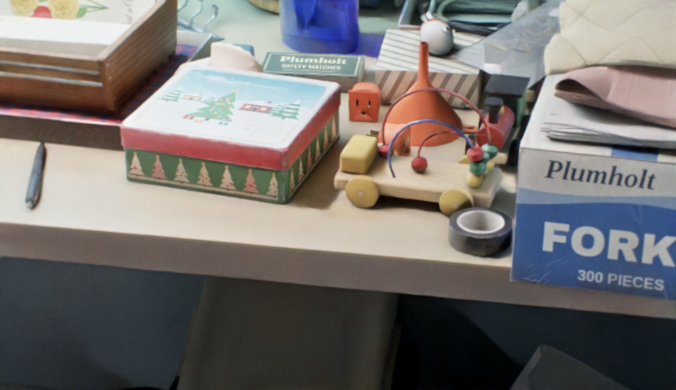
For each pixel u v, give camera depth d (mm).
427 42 1563
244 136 1461
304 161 1492
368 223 1430
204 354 2141
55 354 2391
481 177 1428
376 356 2107
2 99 1614
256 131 1470
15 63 1580
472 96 1636
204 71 1598
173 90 1556
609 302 1357
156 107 1520
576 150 1293
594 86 1292
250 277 1416
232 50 1622
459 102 1641
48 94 1591
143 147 1483
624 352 2197
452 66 1641
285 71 1692
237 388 2107
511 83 1558
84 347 2374
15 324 2379
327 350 2126
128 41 1593
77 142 1573
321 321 2152
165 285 2293
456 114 1601
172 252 1419
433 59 1658
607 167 1283
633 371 2209
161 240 1415
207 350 2145
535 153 1295
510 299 1375
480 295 1379
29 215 1448
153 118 1498
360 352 2119
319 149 1530
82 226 1429
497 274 1365
